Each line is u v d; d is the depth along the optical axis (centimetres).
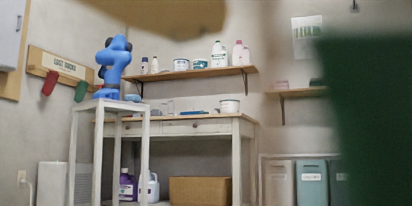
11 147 230.0
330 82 21.8
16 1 224.1
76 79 294.0
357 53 21.7
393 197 19.3
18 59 237.7
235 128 254.5
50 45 269.9
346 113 21.1
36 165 249.6
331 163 20.8
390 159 19.8
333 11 303.3
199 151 323.6
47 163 241.5
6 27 216.1
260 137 23.6
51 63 267.6
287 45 24.9
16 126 235.2
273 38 24.5
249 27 327.7
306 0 313.3
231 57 328.7
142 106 239.1
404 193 19.2
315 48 22.4
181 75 328.7
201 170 319.8
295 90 277.3
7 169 225.5
